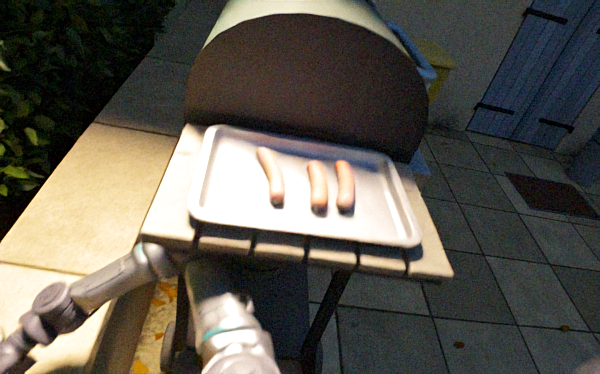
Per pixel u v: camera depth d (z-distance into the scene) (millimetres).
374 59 610
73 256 786
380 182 655
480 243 2036
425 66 799
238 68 615
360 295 1588
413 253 543
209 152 580
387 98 652
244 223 482
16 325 648
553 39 2647
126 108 1253
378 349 1412
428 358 1428
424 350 1451
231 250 486
